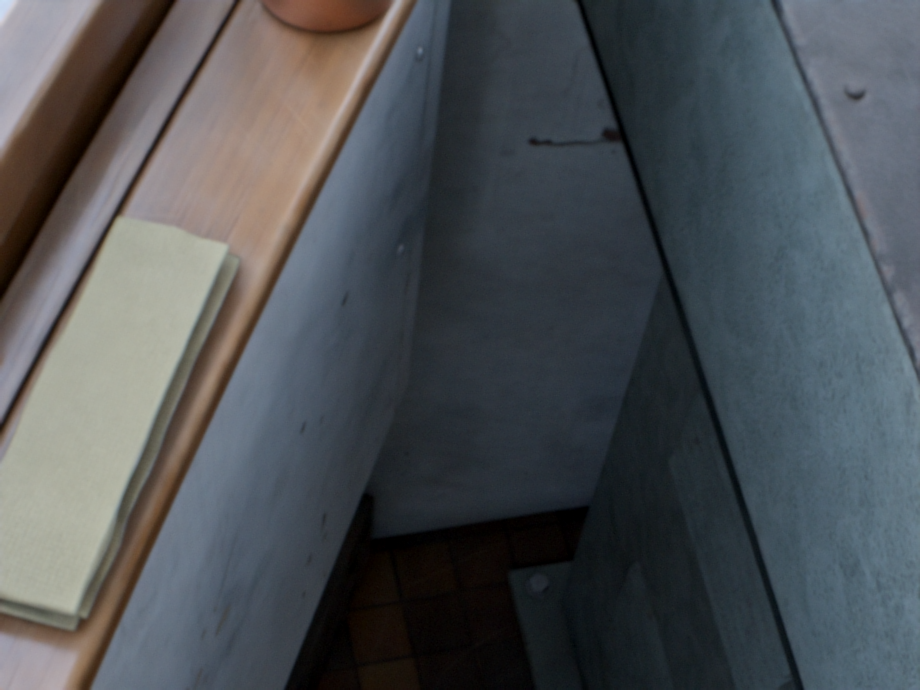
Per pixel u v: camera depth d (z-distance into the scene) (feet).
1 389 1.520
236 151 1.664
